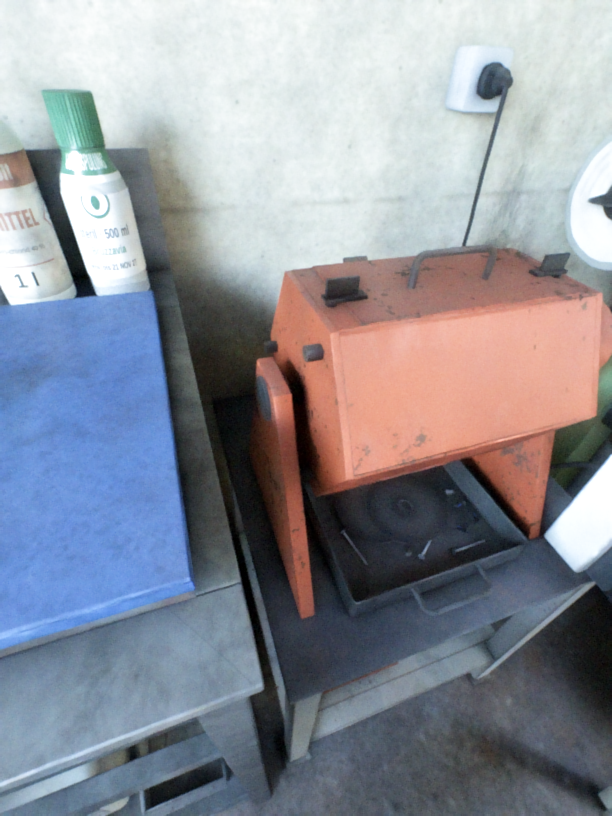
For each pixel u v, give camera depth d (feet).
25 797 1.763
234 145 1.851
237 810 2.608
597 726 3.017
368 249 2.424
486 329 1.227
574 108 2.270
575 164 2.510
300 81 1.775
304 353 1.161
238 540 3.671
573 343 1.345
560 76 2.129
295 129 1.889
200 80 1.662
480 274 1.387
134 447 0.998
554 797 2.713
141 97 1.637
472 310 1.200
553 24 1.957
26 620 0.689
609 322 1.593
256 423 1.781
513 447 1.955
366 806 2.645
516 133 2.254
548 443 1.793
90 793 1.117
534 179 2.484
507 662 3.318
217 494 1.004
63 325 1.420
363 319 1.114
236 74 1.688
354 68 1.809
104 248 1.584
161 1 1.481
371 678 2.744
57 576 0.748
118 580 0.747
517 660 3.332
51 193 1.669
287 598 1.716
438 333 1.179
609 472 1.598
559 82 2.148
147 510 0.863
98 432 1.032
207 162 1.859
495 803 2.680
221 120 1.773
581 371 1.381
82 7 1.428
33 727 0.648
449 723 2.996
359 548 1.894
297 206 2.122
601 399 2.918
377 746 2.879
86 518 0.843
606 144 1.932
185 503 0.980
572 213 2.152
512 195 2.507
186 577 0.757
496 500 2.147
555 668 3.298
